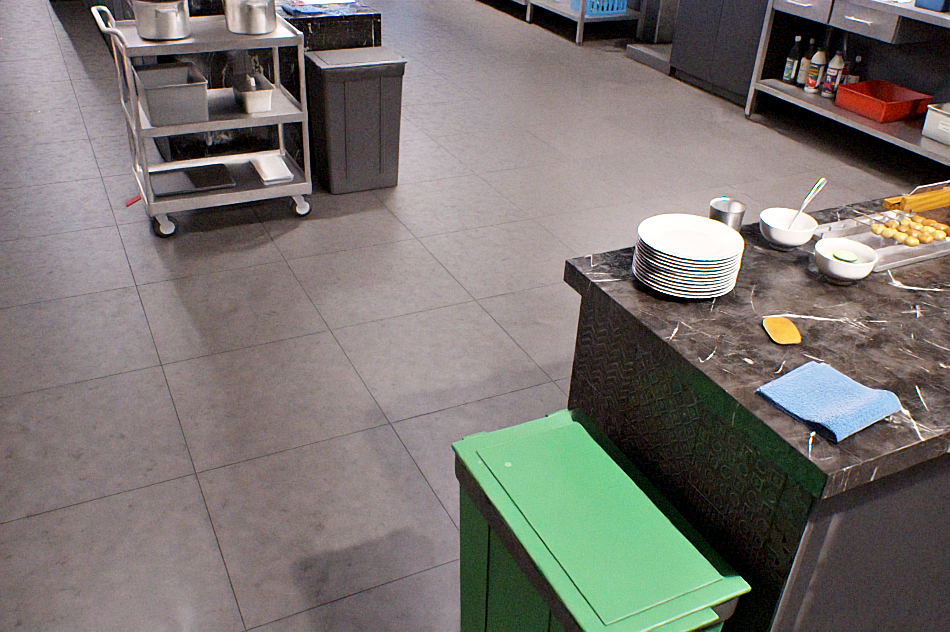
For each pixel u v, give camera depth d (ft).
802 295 5.502
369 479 8.189
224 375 9.535
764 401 4.494
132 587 6.972
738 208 5.941
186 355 9.838
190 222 12.830
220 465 8.269
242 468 8.246
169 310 10.662
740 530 4.829
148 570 7.130
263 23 11.812
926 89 16.664
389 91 13.416
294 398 9.229
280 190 12.669
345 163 13.722
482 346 10.263
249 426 8.792
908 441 4.256
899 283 5.702
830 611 5.030
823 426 4.311
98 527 7.516
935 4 14.218
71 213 12.922
